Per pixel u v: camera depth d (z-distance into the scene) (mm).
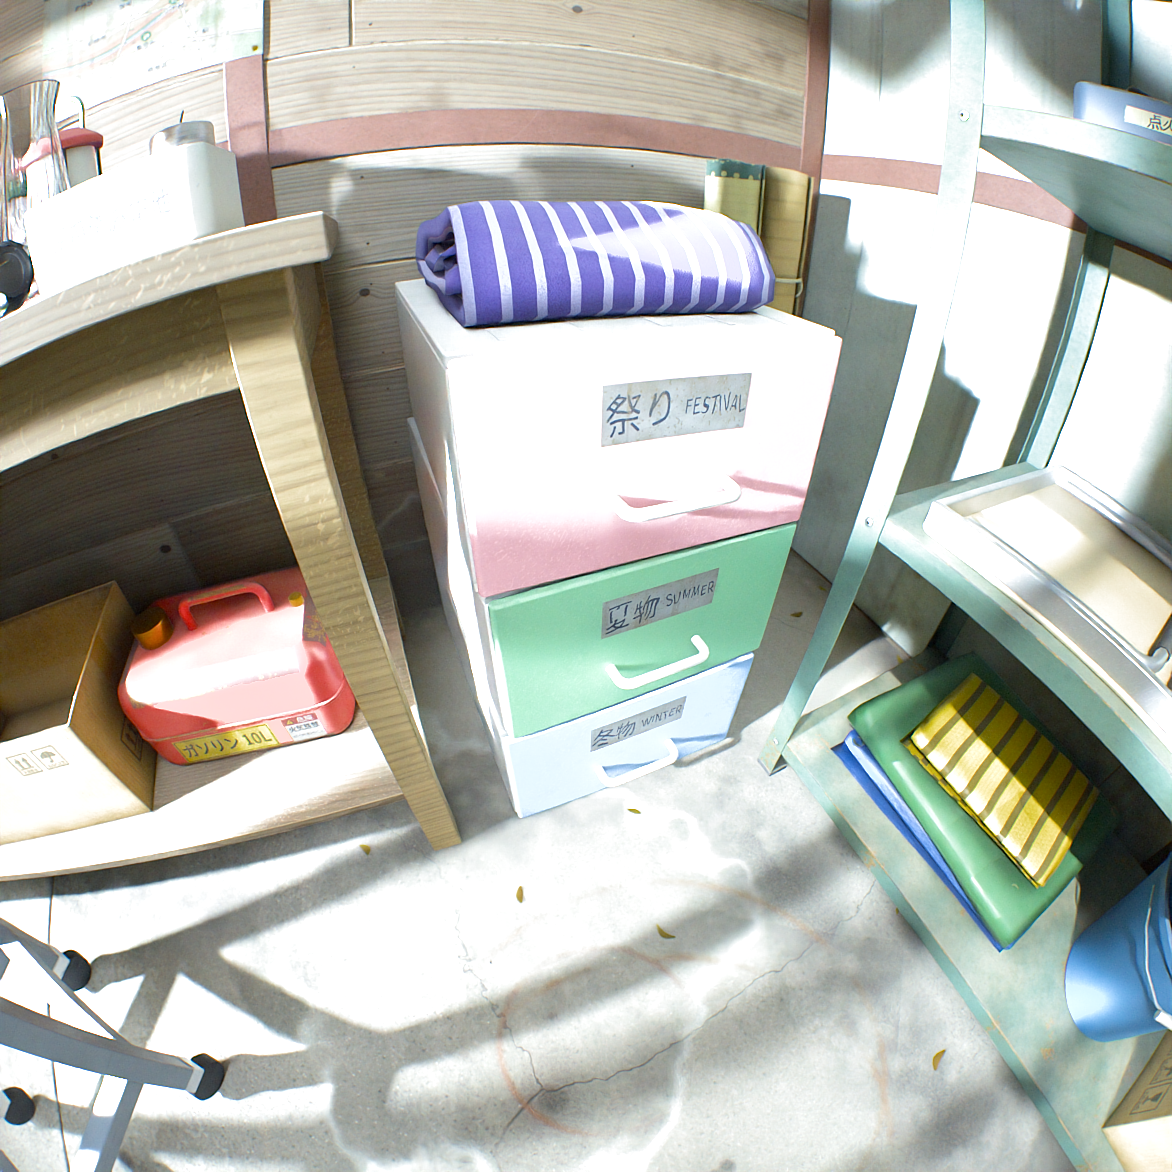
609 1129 434
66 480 656
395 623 871
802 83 718
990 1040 441
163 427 702
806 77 709
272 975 555
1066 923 477
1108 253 417
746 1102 450
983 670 754
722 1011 551
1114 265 428
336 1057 481
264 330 274
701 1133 423
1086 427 567
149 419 682
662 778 842
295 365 296
